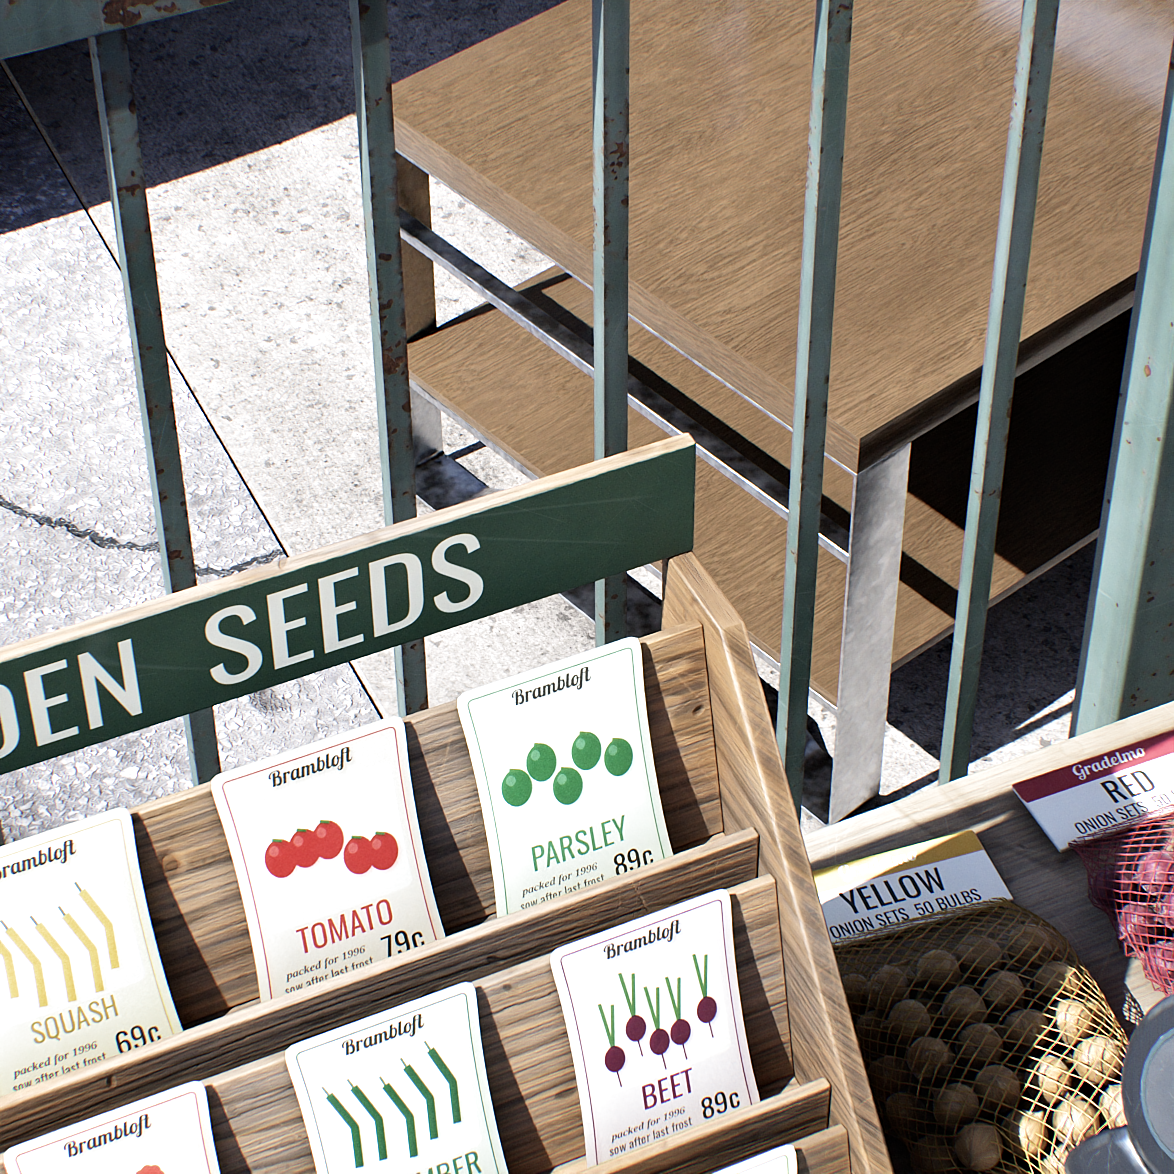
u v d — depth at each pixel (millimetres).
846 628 2406
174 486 1534
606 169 1523
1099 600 1948
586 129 2561
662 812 1274
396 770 1215
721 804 1299
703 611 1247
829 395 2305
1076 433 2700
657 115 2575
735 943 1269
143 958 1199
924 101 2585
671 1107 1279
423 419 2879
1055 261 2422
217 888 1210
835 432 2289
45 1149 1166
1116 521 1894
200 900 1209
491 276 2614
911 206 2477
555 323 2566
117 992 1199
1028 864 1540
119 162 1393
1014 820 1562
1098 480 2654
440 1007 1216
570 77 2617
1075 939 1504
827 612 2537
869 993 1431
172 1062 1194
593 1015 1246
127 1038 1209
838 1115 1280
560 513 1221
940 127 2557
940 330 2360
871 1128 1267
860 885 1521
